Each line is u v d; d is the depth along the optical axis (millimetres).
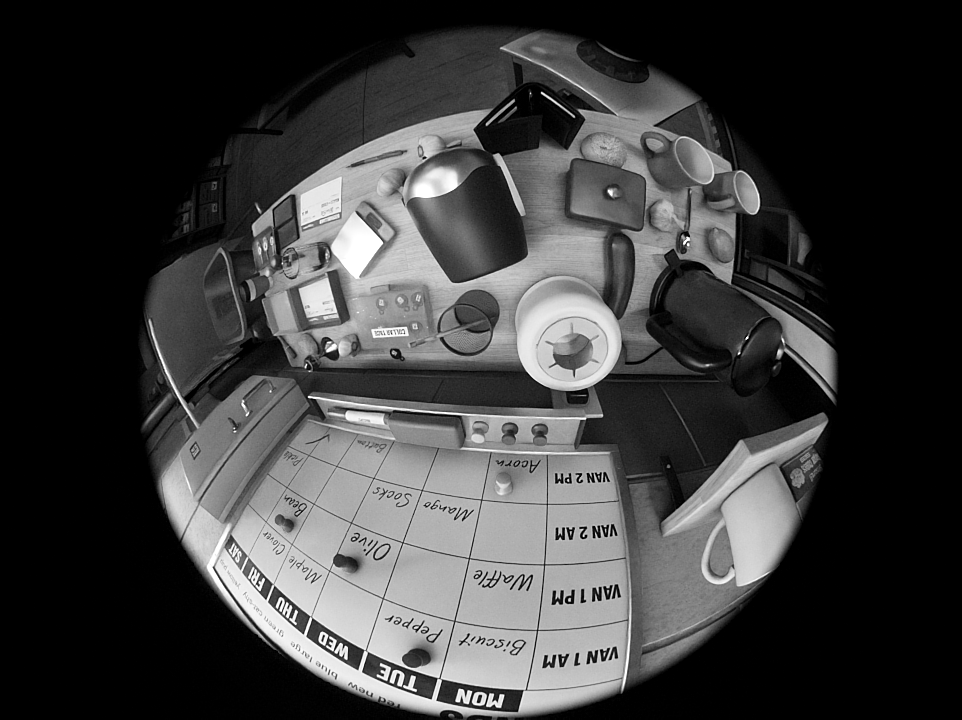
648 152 170
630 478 239
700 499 117
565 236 309
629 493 203
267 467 241
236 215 939
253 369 652
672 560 127
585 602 115
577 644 78
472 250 232
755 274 661
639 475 237
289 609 74
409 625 103
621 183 194
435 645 87
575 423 260
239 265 388
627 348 392
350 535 182
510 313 399
